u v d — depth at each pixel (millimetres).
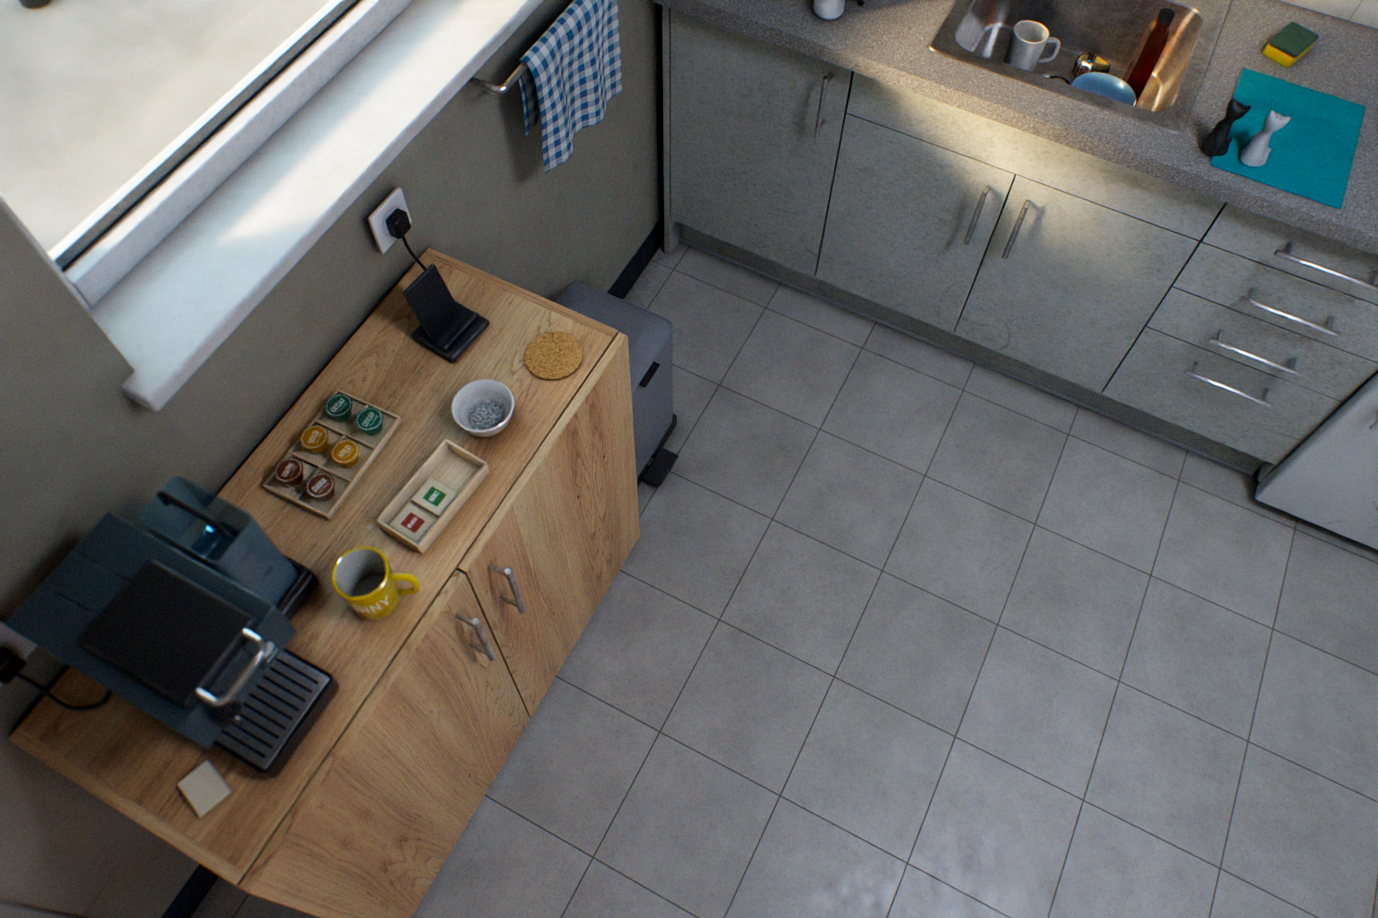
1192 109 2003
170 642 1153
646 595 2423
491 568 1574
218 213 1466
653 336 2259
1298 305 2074
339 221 1583
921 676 2328
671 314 2863
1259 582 2459
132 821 1734
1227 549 2504
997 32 2382
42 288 1144
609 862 2111
